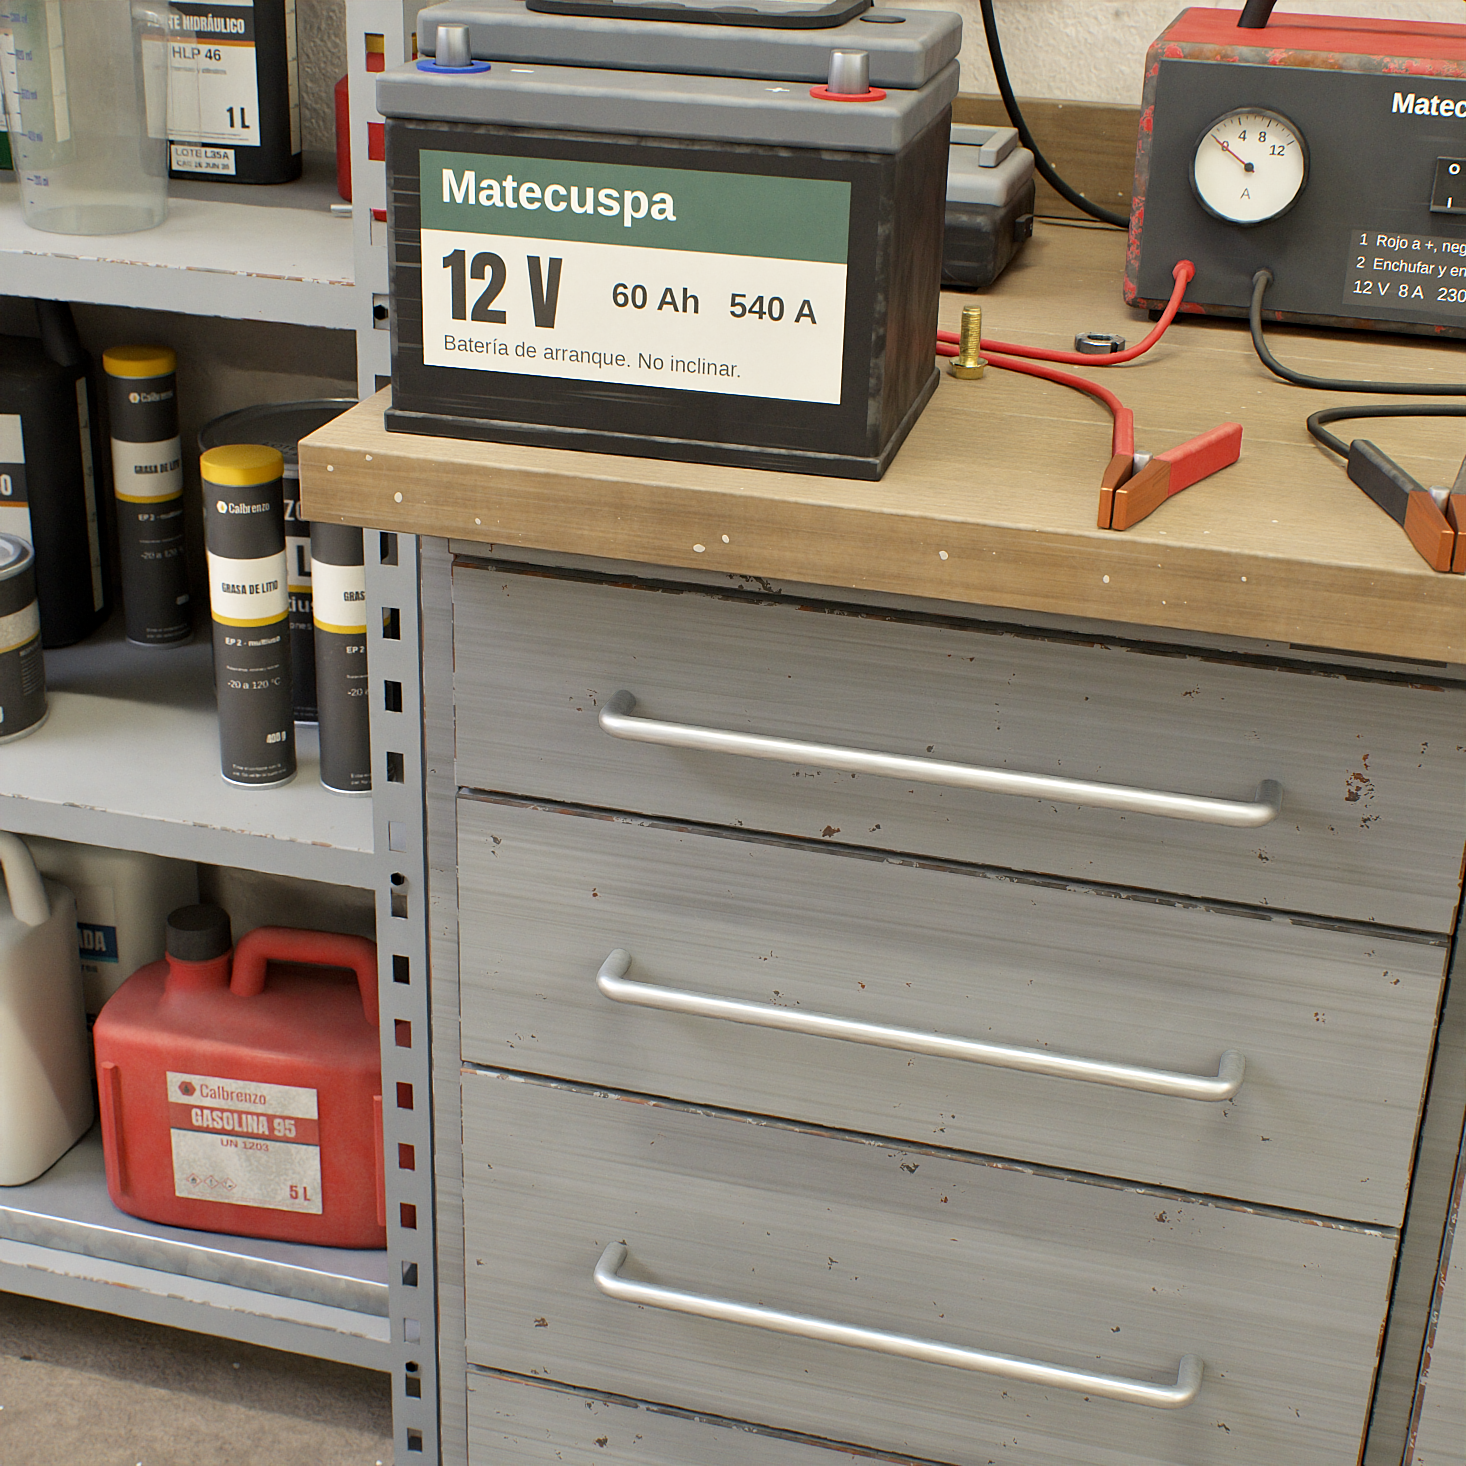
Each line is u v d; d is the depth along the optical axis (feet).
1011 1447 4.252
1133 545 3.344
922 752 3.771
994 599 3.431
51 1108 6.156
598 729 3.913
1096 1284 4.070
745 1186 4.188
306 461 3.645
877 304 3.440
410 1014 5.240
